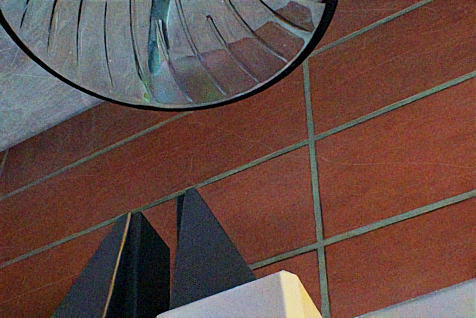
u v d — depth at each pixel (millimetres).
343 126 322
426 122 295
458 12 322
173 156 383
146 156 397
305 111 343
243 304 82
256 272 300
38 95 391
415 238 265
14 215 442
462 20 318
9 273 407
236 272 93
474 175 267
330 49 359
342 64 347
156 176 381
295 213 307
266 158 339
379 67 331
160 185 374
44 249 401
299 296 81
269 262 300
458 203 264
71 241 391
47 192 435
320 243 290
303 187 314
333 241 287
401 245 267
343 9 373
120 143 420
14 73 378
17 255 413
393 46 334
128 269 111
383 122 309
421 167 283
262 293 82
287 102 354
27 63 373
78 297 105
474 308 59
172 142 391
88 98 392
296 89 356
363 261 273
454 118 288
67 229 400
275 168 331
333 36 364
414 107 304
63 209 414
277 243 303
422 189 277
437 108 296
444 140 284
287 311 78
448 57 310
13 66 368
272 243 305
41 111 400
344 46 355
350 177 301
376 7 358
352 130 317
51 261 390
